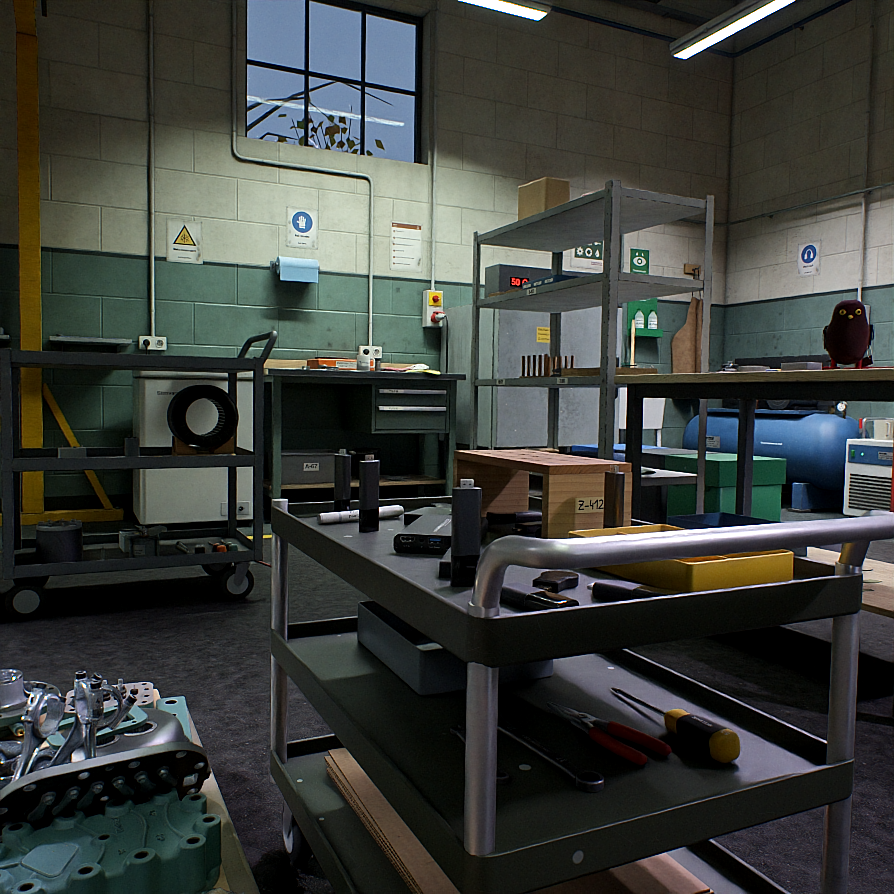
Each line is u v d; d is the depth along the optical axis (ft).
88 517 14.417
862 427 16.577
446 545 3.176
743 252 20.750
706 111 20.690
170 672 6.773
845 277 18.058
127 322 15.020
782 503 18.708
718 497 9.846
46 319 14.435
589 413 16.405
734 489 9.931
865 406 17.641
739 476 9.419
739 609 2.386
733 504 9.939
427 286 17.608
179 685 6.476
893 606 6.128
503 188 18.276
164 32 15.000
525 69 18.339
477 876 2.066
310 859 4.084
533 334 15.720
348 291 16.838
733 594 2.372
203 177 15.452
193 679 6.617
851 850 4.247
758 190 20.283
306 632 4.144
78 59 14.410
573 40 18.844
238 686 6.475
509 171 18.317
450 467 16.048
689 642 7.850
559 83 18.749
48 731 3.560
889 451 15.360
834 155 18.282
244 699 6.203
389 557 3.112
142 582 9.947
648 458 10.961
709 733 2.788
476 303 11.636
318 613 8.671
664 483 9.309
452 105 17.610
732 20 15.546
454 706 3.239
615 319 8.861
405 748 2.846
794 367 6.920
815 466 16.789
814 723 5.920
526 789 2.562
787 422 17.660
